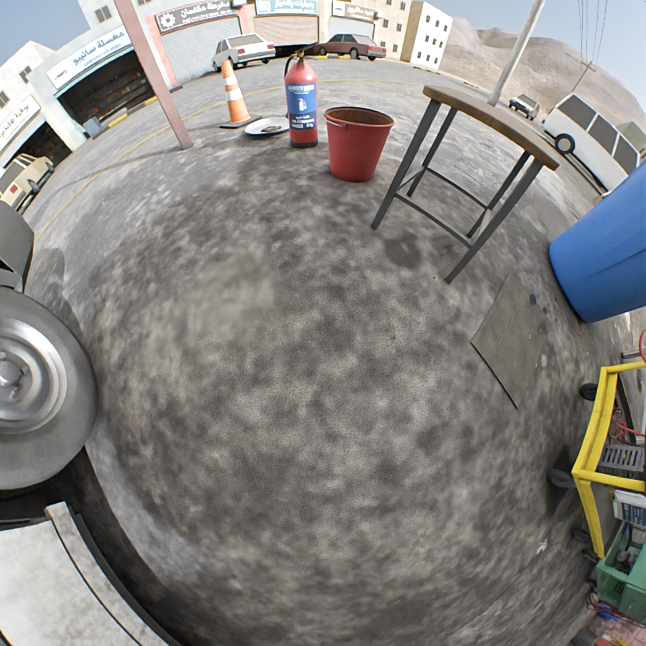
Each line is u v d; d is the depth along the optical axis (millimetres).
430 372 436
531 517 256
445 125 322
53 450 173
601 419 201
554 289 513
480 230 392
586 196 1105
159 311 497
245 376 441
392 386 430
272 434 400
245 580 259
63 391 285
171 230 602
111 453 355
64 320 501
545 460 318
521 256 559
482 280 516
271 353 457
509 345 442
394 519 324
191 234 584
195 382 436
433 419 400
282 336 469
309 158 718
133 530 277
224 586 245
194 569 257
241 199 629
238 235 570
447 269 527
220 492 350
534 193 769
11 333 175
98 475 324
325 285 508
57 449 184
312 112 583
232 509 337
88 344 465
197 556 276
